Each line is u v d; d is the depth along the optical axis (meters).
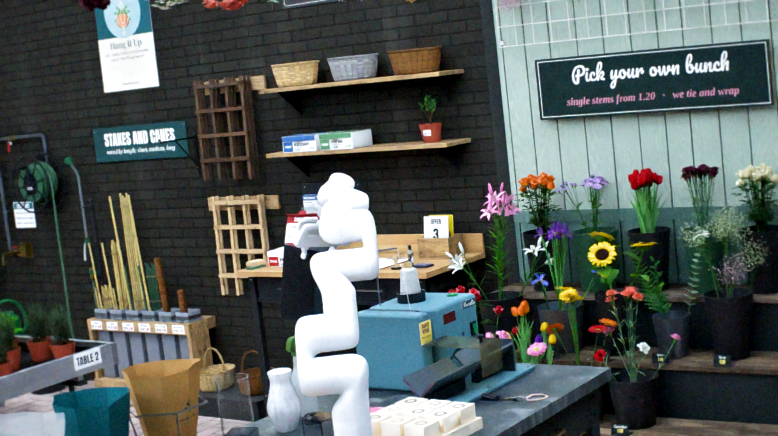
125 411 3.100
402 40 6.726
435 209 6.790
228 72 7.456
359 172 7.035
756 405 5.318
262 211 7.421
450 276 6.459
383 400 3.925
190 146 7.732
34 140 8.567
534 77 6.320
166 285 8.058
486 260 6.663
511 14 6.332
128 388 3.155
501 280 6.135
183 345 7.774
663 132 5.978
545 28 6.238
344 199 3.541
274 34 7.211
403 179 6.875
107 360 5.755
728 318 5.397
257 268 6.915
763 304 5.540
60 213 8.535
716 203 5.889
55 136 8.434
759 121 5.700
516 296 6.211
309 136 6.890
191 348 7.677
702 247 5.698
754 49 5.612
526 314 5.735
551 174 6.360
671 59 5.847
